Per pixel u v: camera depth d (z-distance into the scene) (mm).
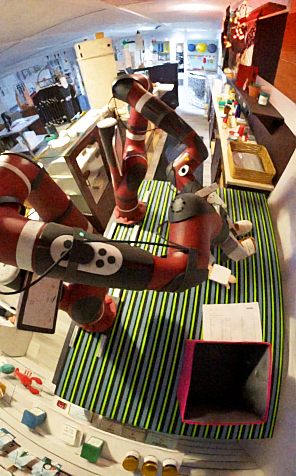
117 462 398
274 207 1140
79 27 1669
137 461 367
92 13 1080
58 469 250
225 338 691
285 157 982
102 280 261
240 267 884
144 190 1300
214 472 349
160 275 281
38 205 398
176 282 287
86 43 1208
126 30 3124
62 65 5358
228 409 413
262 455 368
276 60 894
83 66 1378
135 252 284
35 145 3575
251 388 439
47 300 414
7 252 224
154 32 4563
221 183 1748
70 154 1157
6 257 227
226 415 369
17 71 3714
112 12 1222
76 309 499
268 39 924
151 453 425
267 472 267
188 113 4131
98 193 1854
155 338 736
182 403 412
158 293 863
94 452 382
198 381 589
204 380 588
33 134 3552
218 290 832
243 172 1169
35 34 1251
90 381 632
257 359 481
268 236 966
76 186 1434
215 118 2409
